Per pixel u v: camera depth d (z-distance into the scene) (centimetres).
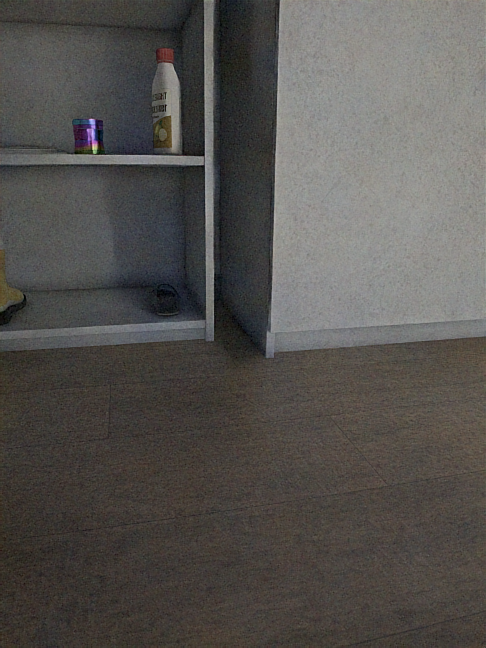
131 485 59.4
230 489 59.0
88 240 133.5
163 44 123.7
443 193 97.5
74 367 94.9
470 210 100.1
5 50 115.8
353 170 91.7
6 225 127.4
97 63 121.4
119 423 74.1
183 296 129.7
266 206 94.2
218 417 76.4
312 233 93.4
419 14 86.1
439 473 62.5
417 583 45.2
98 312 114.1
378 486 59.8
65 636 39.3
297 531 52.1
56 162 92.9
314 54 83.9
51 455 65.3
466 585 44.9
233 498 57.3
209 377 91.3
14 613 41.2
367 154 91.5
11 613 41.2
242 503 56.5
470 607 42.5
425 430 73.2
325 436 71.3
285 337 104.0
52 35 117.2
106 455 65.6
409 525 53.0
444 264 102.4
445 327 113.1
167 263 140.5
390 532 52.0
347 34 84.2
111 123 126.3
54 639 39.0
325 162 90.0
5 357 99.3
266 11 86.7
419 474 62.3
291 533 51.8
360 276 98.5
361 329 107.8
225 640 39.4
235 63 111.9
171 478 60.9
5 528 51.5
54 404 79.7
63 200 129.0
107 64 122.1
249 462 64.6
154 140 101.3
